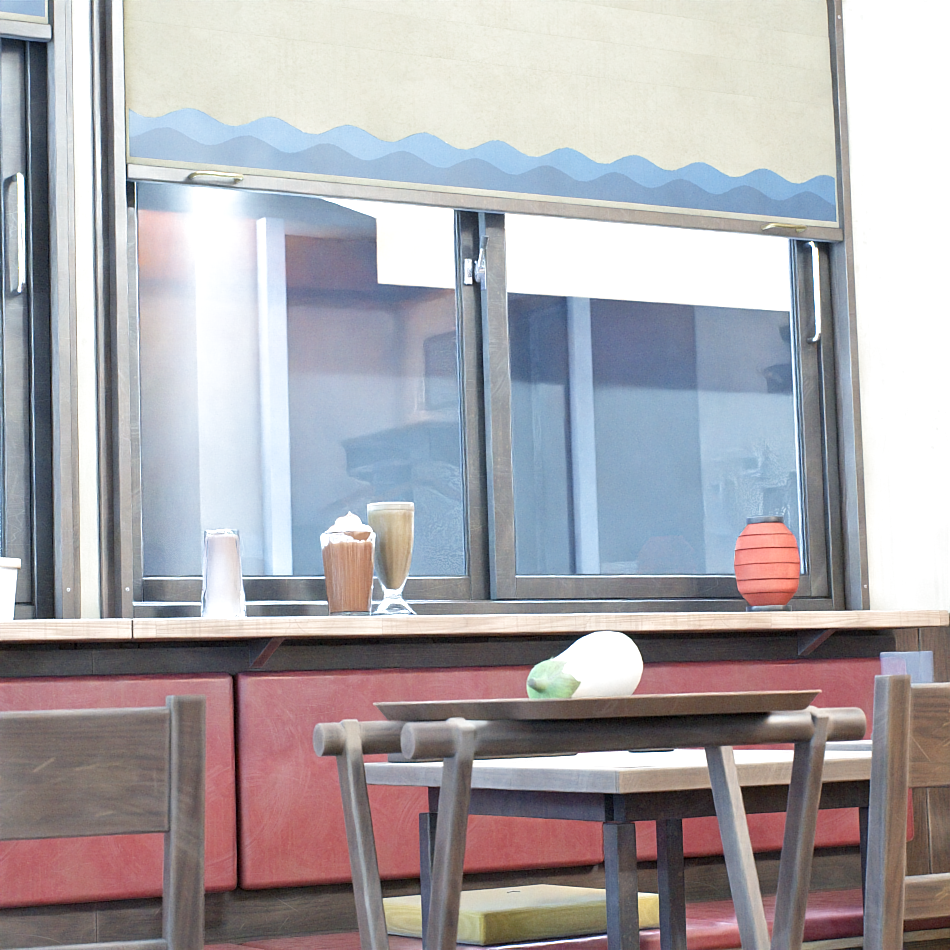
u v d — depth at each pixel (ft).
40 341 12.098
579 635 13.435
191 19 12.541
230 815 12.084
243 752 12.165
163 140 12.385
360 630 12.136
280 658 12.439
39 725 6.713
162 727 6.840
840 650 14.295
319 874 12.301
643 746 7.161
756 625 13.390
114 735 6.790
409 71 13.174
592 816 9.659
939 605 14.815
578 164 13.678
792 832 7.487
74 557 11.975
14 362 12.059
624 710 6.858
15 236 12.127
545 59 13.642
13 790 6.691
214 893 12.126
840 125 14.642
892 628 14.247
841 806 10.080
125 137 12.606
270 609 12.600
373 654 12.714
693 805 9.702
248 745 12.172
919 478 14.834
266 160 12.675
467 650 13.006
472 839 12.772
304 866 12.263
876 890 8.221
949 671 14.803
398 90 13.127
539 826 12.989
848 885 14.154
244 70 12.662
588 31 13.818
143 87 12.359
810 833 7.456
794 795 7.479
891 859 8.212
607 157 13.786
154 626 11.576
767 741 7.338
